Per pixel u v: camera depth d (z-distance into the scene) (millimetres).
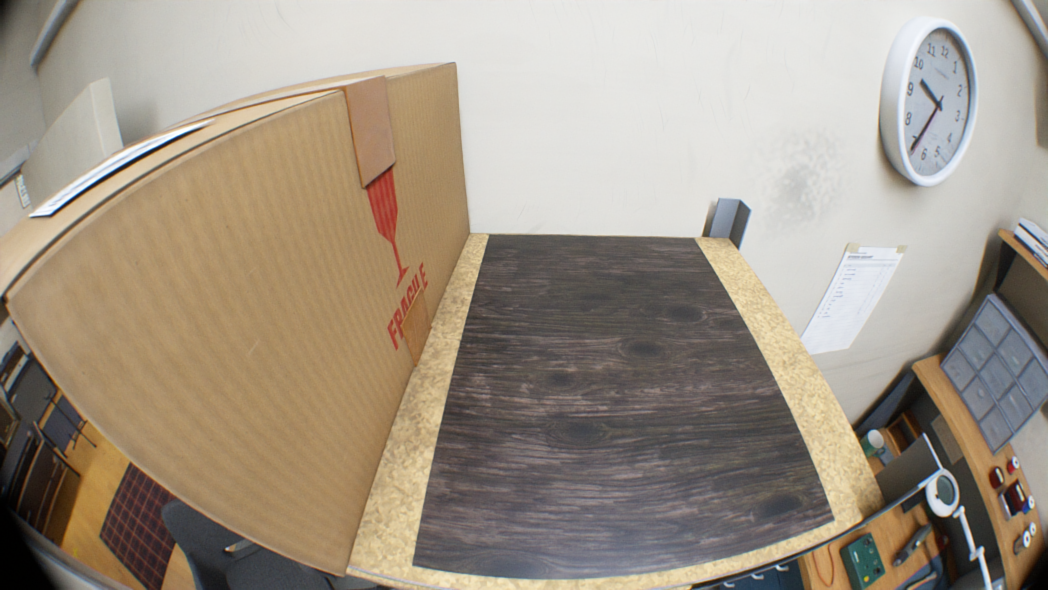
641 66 365
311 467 126
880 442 747
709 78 367
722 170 431
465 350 290
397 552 146
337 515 137
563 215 474
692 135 408
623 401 247
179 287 69
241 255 98
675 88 377
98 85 189
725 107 385
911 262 509
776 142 404
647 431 224
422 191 284
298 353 130
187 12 274
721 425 222
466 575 140
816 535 134
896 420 799
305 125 129
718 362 275
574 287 365
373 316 204
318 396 142
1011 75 221
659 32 341
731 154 418
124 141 369
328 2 313
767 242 491
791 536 139
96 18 197
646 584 134
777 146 407
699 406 239
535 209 470
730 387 251
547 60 365
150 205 58
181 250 71
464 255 416
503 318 325
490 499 183
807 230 476
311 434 132
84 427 963
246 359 98
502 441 219
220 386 83
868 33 297
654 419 232
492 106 395
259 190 106
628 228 483
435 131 302
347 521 144
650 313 331
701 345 293
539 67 370
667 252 424
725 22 327
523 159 432
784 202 452
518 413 239
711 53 350
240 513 74
